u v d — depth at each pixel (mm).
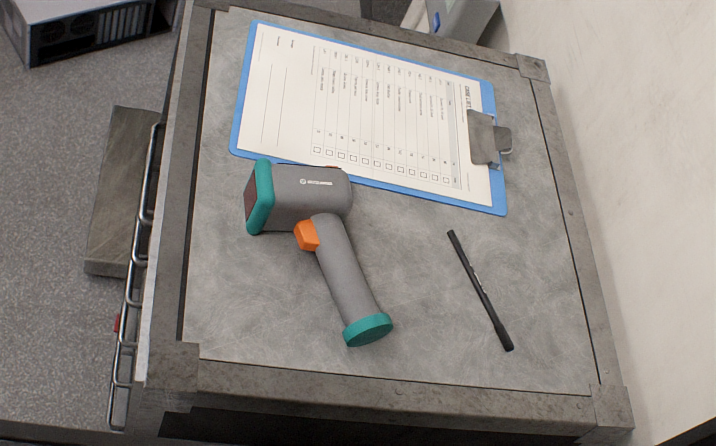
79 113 1950
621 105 1010
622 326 939
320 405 723
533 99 1079
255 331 743
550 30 1225
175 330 716
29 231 1719
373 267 829
